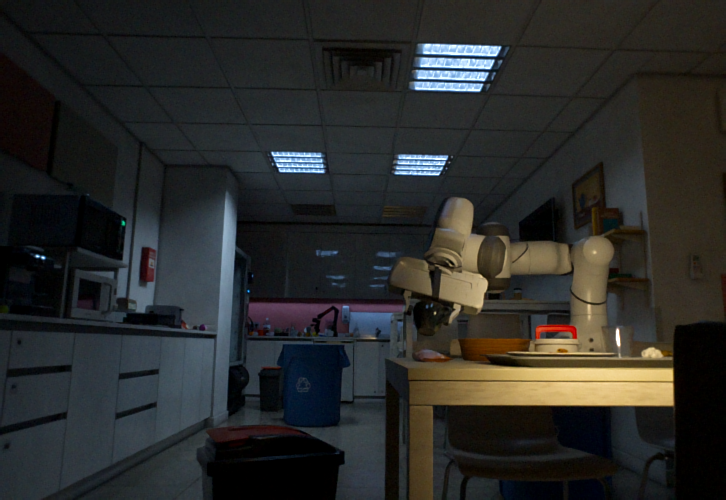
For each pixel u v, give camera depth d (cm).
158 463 326.6
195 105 380.0
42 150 304.2
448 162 503.9
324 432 453.5
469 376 96.7
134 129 423.4
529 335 525.3
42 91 303.1
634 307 325.6
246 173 532.6
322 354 489.7
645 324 312.7
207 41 298.7
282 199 628.7
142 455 331.4
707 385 49.7
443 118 398.2
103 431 270.3
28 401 207.6
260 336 693.6
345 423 507.1
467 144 449.3
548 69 324.6
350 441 412.9
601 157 373.6
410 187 574.9
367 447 389.5
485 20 276.1
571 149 427.3
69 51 309.5
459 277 106.4
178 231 498.3
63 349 232.0
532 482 241.7
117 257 293.4
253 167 514.2
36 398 212.8
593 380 97.3
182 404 394.6
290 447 155.2
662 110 323.9
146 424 326.4
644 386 97.8
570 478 143.5
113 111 390.3
